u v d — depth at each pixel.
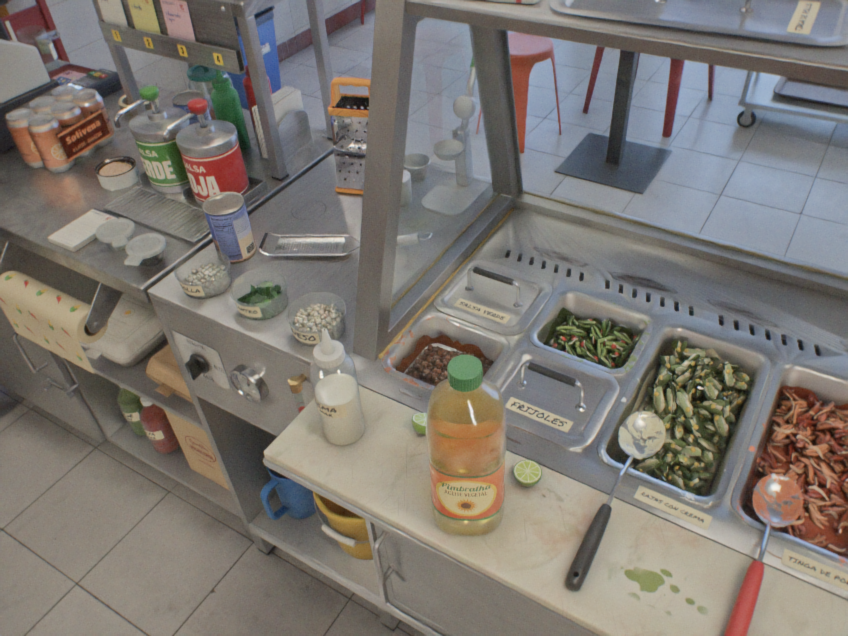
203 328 1.284
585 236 1.363
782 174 3.181
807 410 1.087
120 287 1.356
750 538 0.881
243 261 1.353
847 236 2.823
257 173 1.600
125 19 1.502
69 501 2.069
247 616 1.787
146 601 1.830
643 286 1.246
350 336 1.187
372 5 5.015
